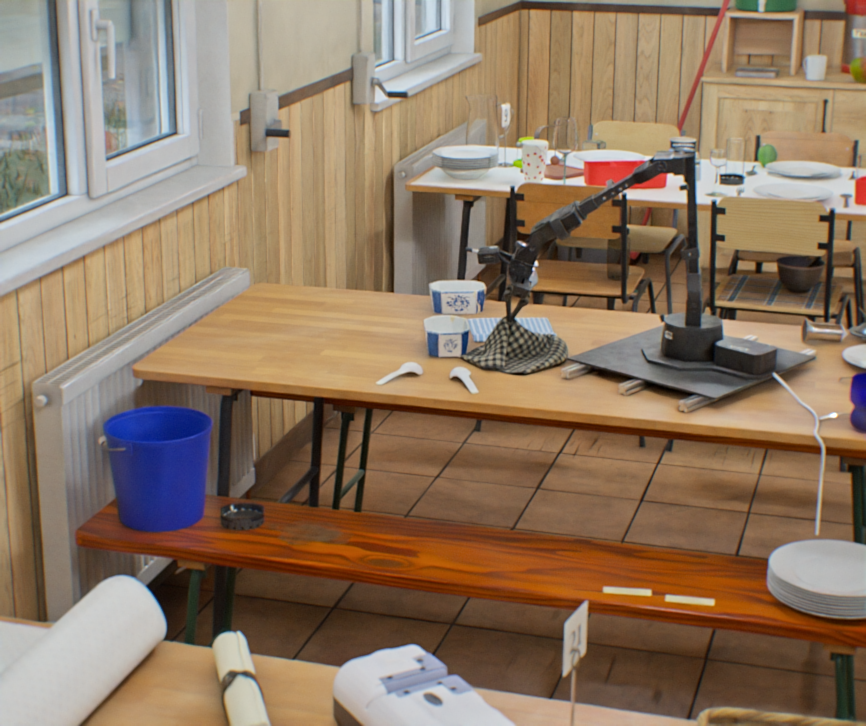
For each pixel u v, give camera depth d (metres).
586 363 3.564
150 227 4.049
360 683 2.124
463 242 5.516
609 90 7.489
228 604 3.666
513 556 3.350
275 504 3.599
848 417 3.322
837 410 3.362
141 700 2.228
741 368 3.476
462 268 5.543
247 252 4.656
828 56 7.184
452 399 3.411
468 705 2.057
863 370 3.612
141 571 3.937
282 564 3.325
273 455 4.980
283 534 3.445
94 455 3.651
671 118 7.447
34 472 3.606
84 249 3.670
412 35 6.212
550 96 7.571
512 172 5.667
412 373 3.571
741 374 3.464
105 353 3.703
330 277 5.348
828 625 3.068
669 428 3.299
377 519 3.524
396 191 5.815
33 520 3.624
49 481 3.552
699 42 7.319
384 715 2.060
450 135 6.349
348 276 5.521
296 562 3.317
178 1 4.302
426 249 6.021
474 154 5.638
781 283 5.400
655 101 7.445
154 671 2.304
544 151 5.438
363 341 3.792
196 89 4.409
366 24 5.465
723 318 6.263
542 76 7.555
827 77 6.911
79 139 3.865
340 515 3.544
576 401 3.404
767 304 5.159
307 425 5.246
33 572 3.641
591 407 3.369
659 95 7.432
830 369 3.618
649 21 7.353
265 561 3.334
